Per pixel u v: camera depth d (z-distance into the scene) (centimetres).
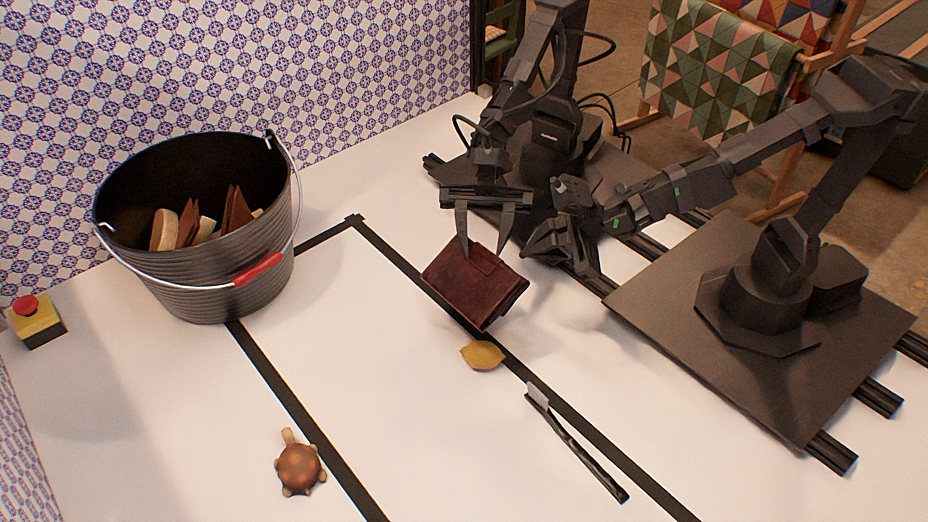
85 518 90.9
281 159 116.5
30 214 114.1
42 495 88.2
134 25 108.2
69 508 92.0
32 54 100.7
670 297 112.2
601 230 90.8
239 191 107.0
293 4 124.9
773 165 280.7
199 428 100.8
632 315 109.6
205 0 113.6
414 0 143.1
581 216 88.9
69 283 124.7
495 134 105.9
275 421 101.3
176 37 113.9
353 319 115.8
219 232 120.3
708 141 253.7
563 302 117.0
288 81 133.6
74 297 122.0
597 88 331.5
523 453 96.0
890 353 106.4
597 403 101.7
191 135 119.8
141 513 91.2
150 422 101.9
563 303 116.8
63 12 100.3
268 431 100.1
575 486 92.0
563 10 104.6
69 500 92.9
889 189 266.6
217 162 123.8
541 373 106.1
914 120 78.2
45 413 103.6
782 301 100.0
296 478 90.8
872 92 77.7
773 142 81.1
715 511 88.6
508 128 106.3
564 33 106.0
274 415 102.1
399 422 100.5
